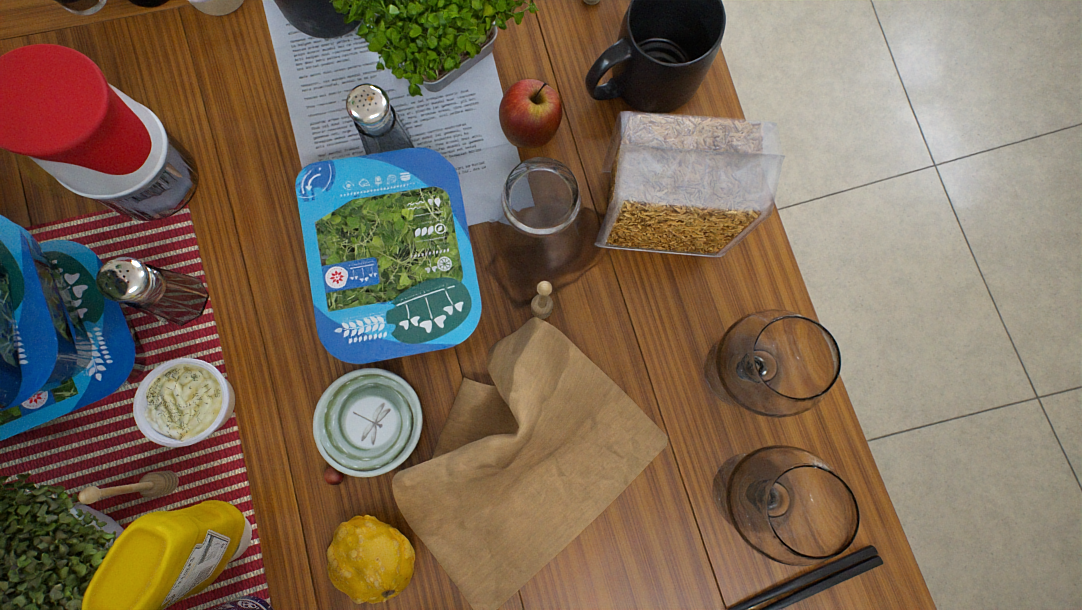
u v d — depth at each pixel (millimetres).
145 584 465
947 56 1513
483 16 588
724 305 652
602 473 620
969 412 1383
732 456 627
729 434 631
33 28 692
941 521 1348
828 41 1518
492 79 689
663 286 654
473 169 672
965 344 1406
